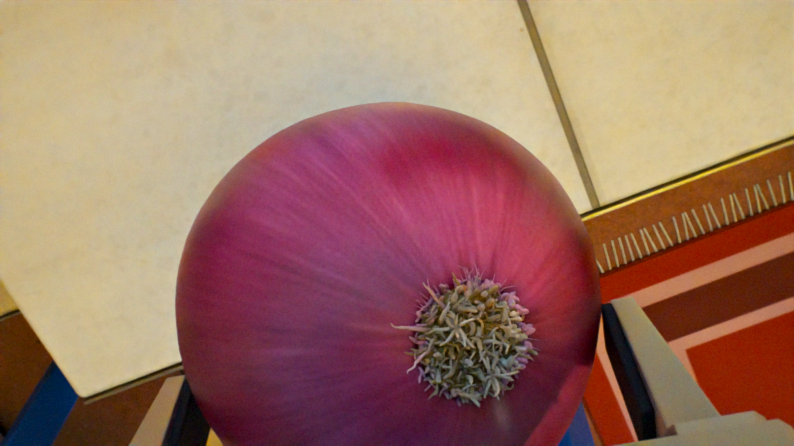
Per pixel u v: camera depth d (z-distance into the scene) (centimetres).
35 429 85.9
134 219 35.2
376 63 32.6
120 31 32.1
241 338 13.7
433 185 13.8
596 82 32.8
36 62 32.6
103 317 37.0
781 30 32.0
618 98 33.1
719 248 123.8
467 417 13.5
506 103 33.2
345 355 13.1
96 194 34.8
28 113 33.4
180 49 32.4
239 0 31.6
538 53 32.4
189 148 34.0
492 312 13.3
